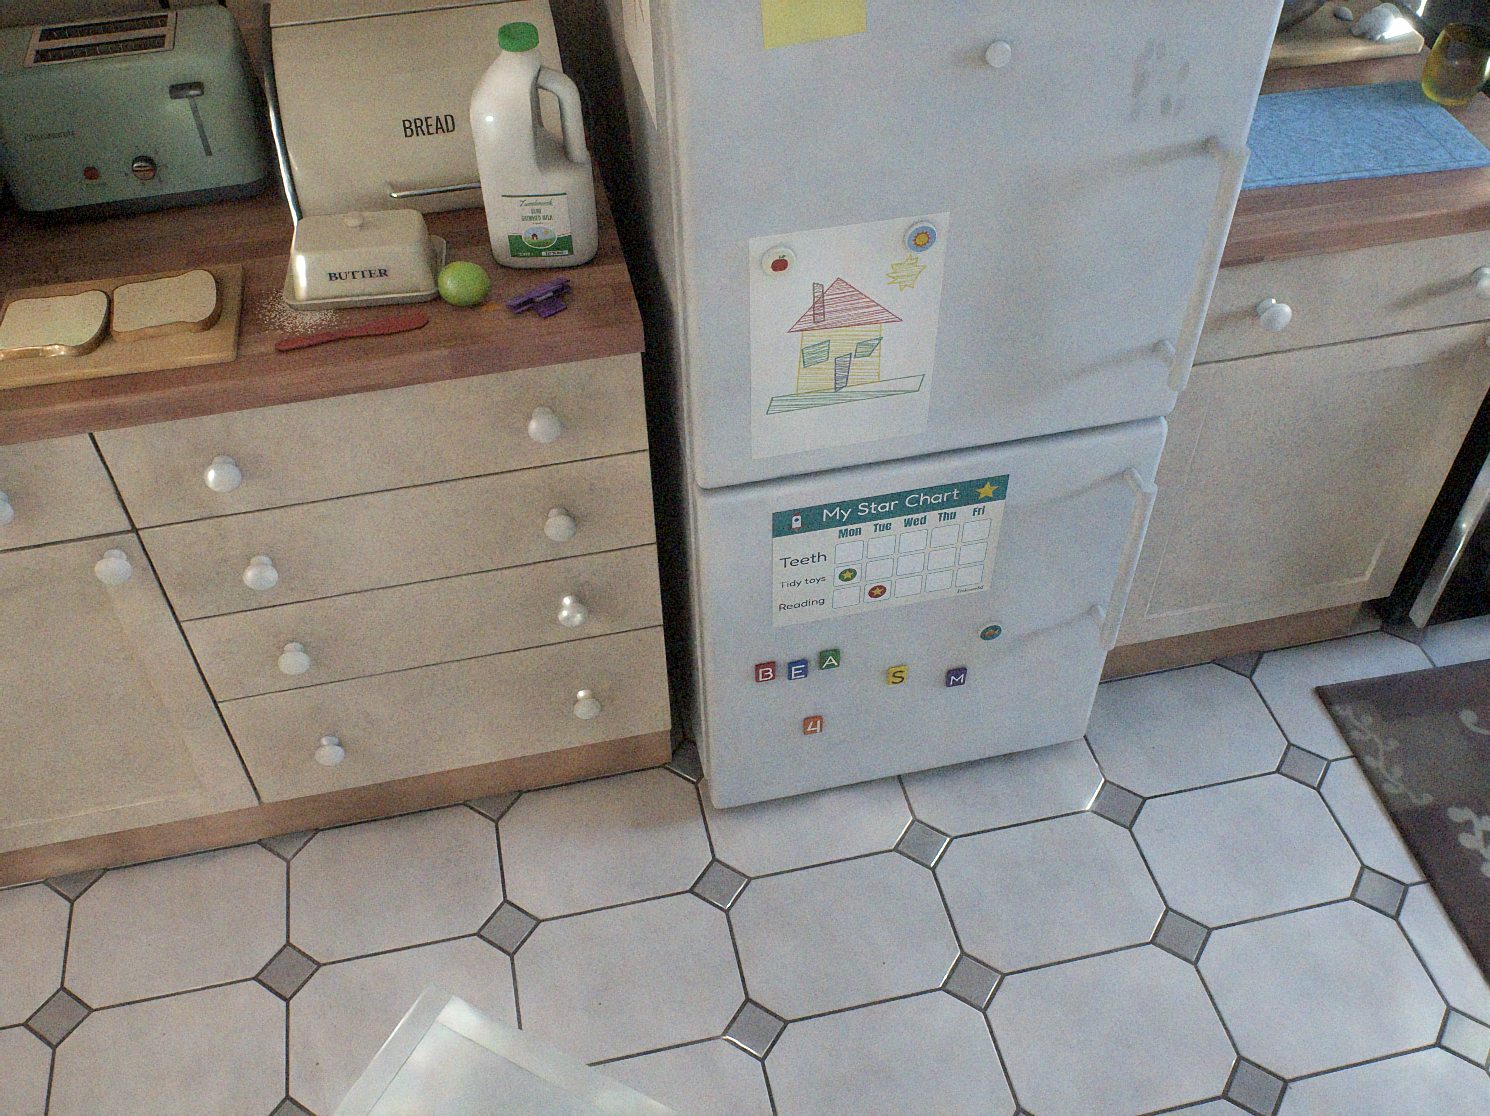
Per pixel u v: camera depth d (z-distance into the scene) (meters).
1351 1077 1.850
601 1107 1.068
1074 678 2.058
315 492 1.607
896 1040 1.895
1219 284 1.685
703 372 1.497
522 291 1.559
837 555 1.750
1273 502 2.014
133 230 1.655
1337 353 1.815
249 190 1.683
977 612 1.896
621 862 2.093
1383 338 1.815
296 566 1.681
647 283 1.778
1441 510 2.166
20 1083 1.865
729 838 2.120
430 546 1.706
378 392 1.527
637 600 1.857
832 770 2.090
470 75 1.620
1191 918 2.019
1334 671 2.331
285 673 1.761
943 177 1.387
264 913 2.040
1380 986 1.940
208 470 1.516
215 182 1.665
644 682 1.982
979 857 2.092
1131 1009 1.921
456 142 1.626
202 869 2.092
